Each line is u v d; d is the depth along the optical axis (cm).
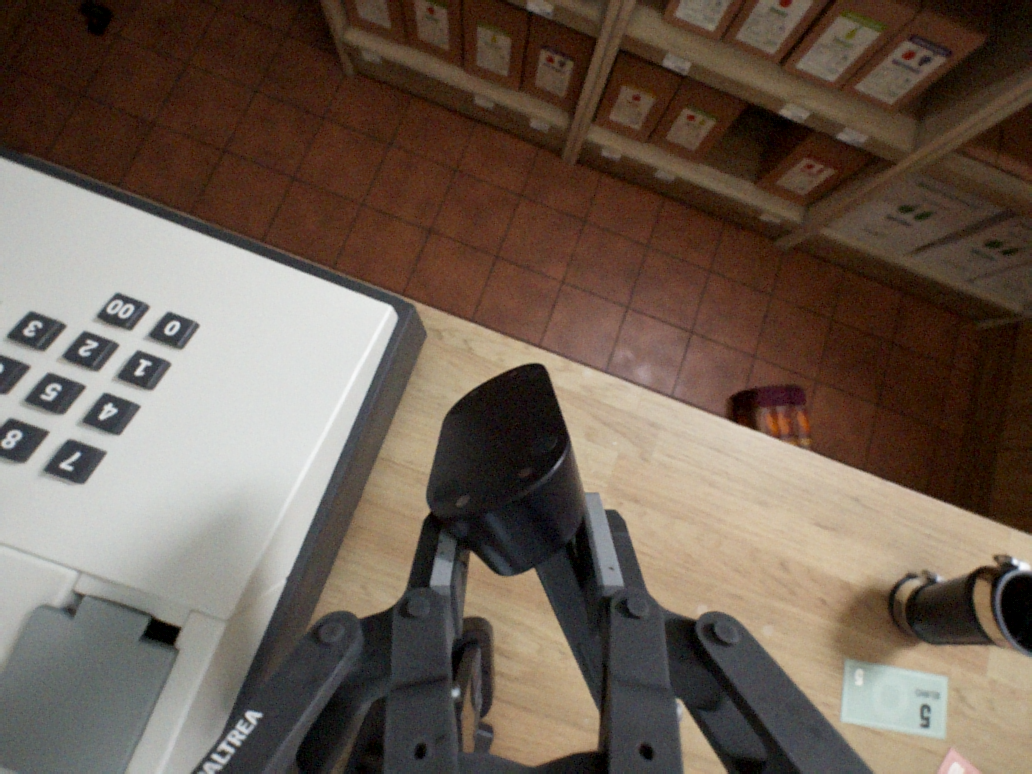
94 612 22.4
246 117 142.3
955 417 152.3
